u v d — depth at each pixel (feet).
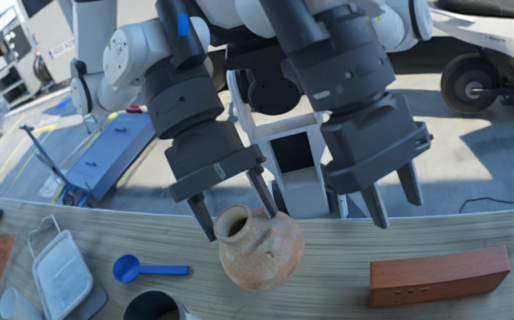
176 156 1.177
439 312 1.184
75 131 10.027
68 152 9.039
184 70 1.112
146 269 1.660
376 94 0.902
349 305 1.337
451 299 1.207
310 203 2.633
